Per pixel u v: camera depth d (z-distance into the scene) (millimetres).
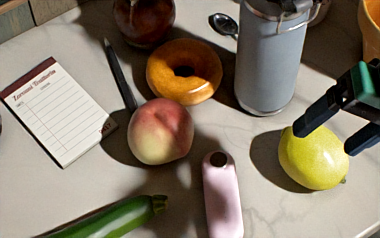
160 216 876
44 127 945
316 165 822
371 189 868
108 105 962
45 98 967
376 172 878
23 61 1011
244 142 916
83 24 1035
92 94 973
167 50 954
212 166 868
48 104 962
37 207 896
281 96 889
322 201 866
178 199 885
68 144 929
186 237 859
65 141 931
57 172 918
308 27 999
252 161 902
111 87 976
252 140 917
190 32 1011
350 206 859
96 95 972
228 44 995
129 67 990
